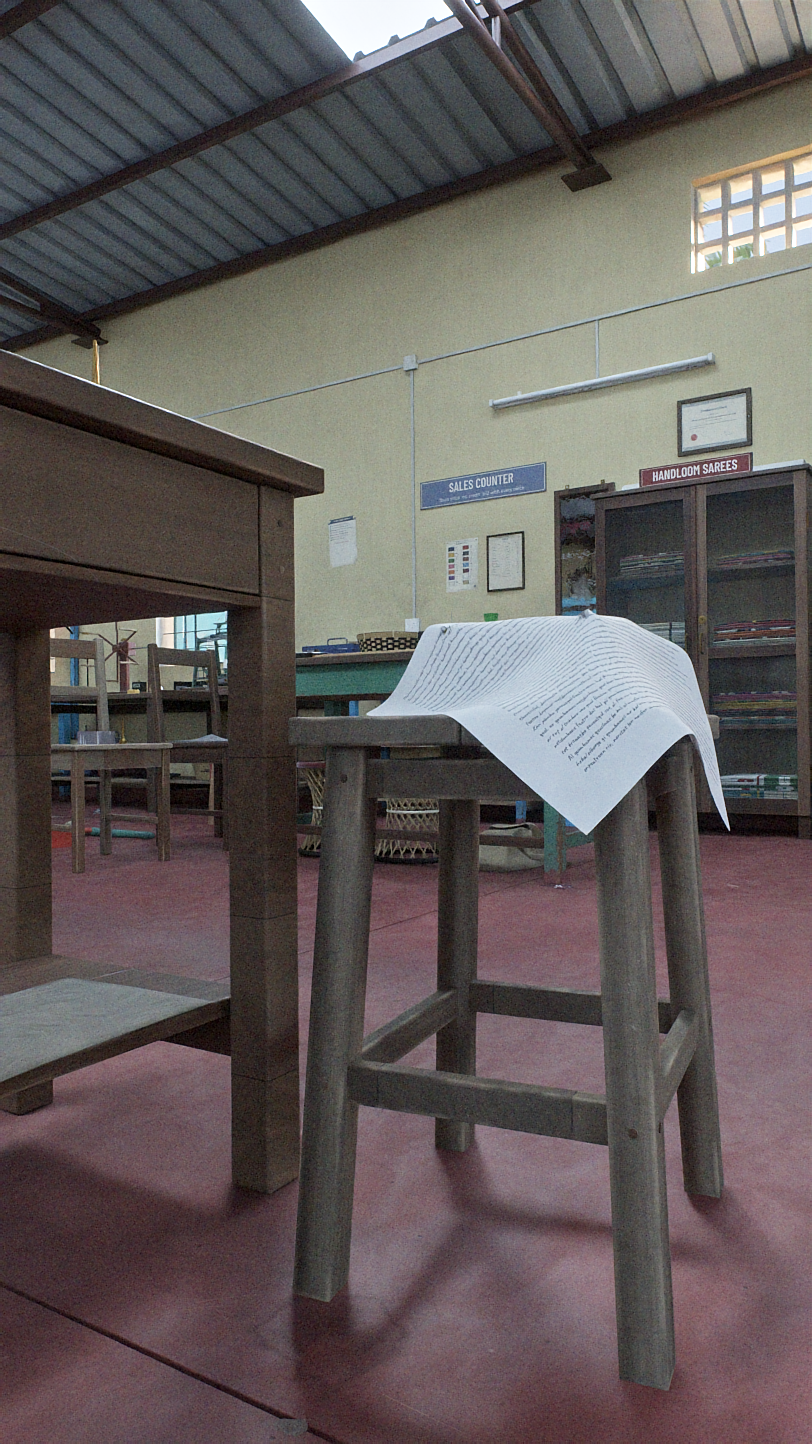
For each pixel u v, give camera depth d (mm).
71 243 6240
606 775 706
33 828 1260
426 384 5667
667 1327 724
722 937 2252
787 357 4604
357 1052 860
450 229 5584
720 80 4632
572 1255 897
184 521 932
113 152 5403
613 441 5061
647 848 770
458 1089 801
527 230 5326
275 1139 1026
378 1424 681
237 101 4930
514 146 5178
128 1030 932
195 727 6639
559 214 5226
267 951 1021
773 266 4640
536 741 740
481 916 2536
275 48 4579
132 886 3095
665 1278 728
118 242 6214
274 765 1033
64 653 3843
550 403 5250
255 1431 675
